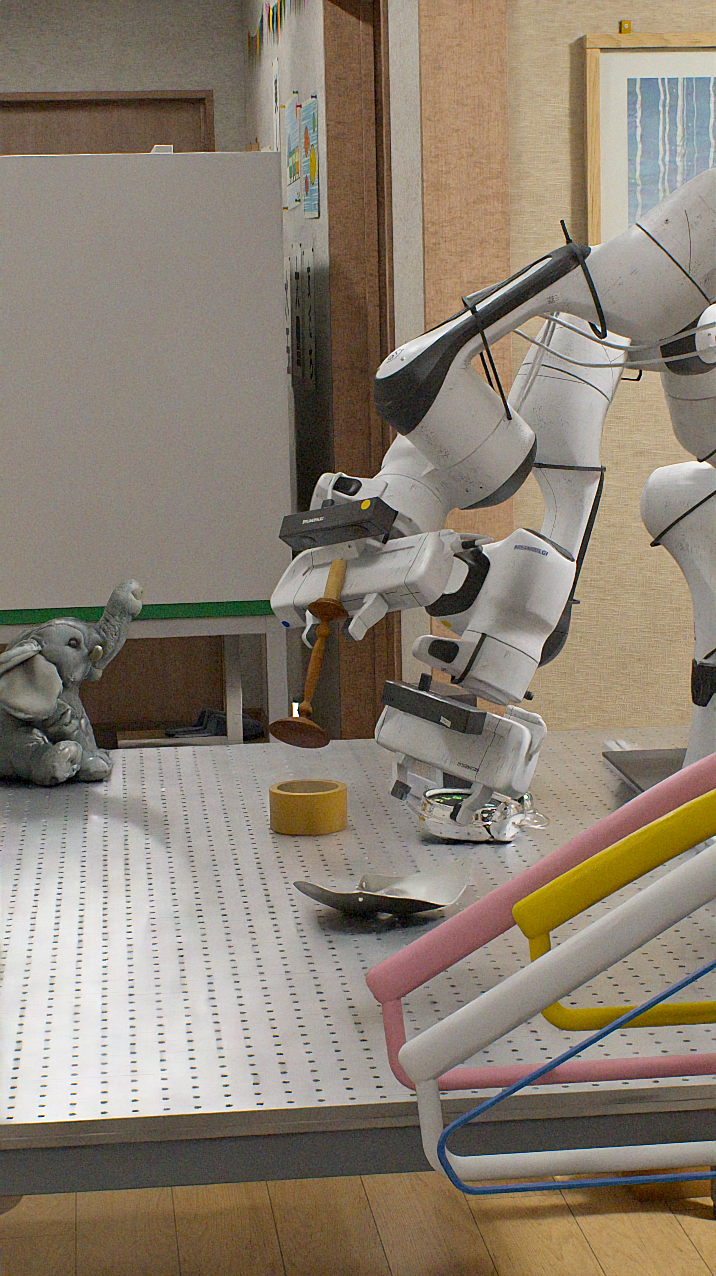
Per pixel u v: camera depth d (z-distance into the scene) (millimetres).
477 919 1038
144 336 4824
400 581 2335
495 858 2785
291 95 6034
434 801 2877
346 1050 2094
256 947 2430
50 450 4833
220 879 2716
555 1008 994
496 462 2403
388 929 2487
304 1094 1982
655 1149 951
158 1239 3633
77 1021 2199
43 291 4789
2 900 2644
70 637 3259
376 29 5121
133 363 4829
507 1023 933
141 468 4860
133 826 2997
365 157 5144
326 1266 3518
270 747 3497
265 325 4850
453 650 2594
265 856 2822
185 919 2546
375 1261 3532
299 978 2317
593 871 987
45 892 2675
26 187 4757
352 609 2403
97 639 3260
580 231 3820
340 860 2793
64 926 2529
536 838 2881
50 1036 2154
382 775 3276
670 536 3042
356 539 2382
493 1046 2096
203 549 4897
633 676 3930
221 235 4815
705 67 3795
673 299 2366
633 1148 952
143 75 7608
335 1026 2163
